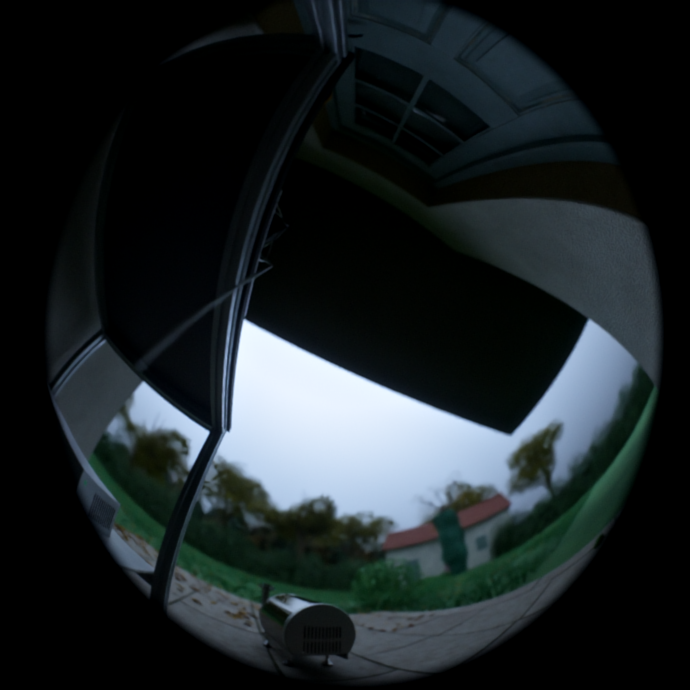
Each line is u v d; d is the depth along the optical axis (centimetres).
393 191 154.7
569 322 270.0
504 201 56.3
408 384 325.9
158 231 34.4
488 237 106.1
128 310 44.0
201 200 33.0
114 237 31.0
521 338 288.2
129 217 29.9
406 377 319.7
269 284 256.9
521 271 107.0
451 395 339.0
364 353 300.8
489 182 66.5
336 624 27.9
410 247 236.0
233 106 23.3
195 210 33.8
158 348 14.2
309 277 253.8
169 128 20.9
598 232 20.3
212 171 30.3
